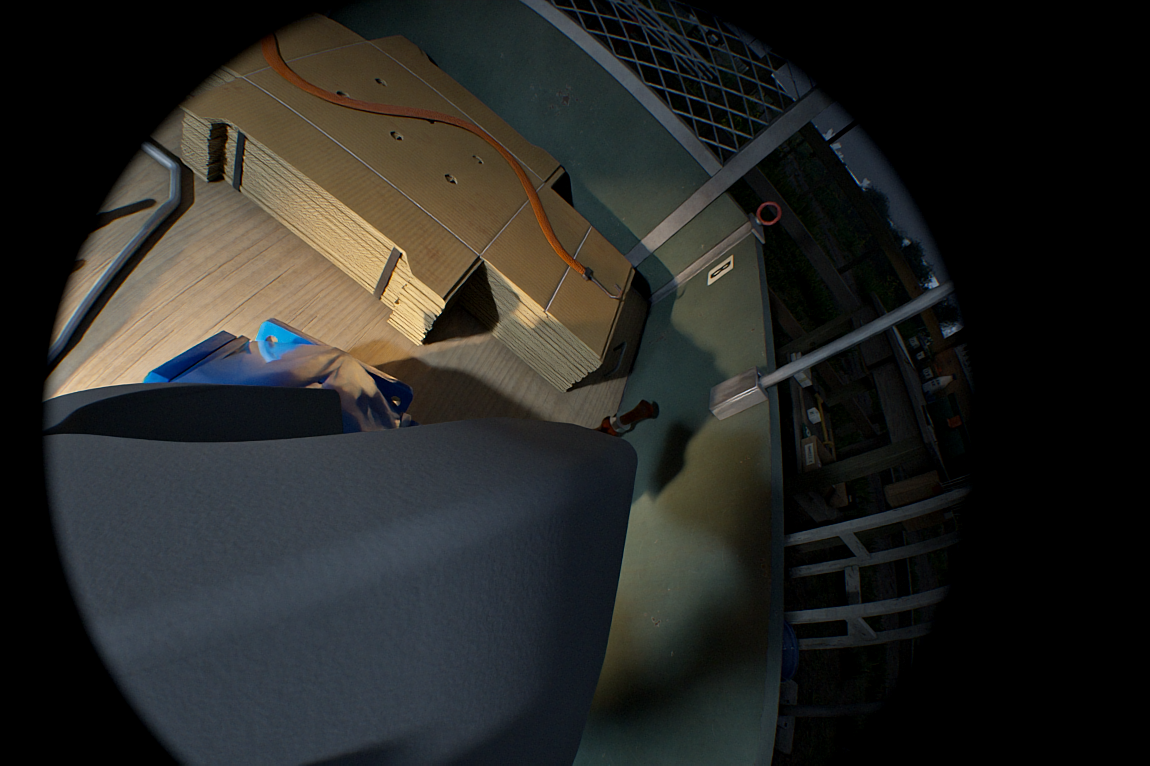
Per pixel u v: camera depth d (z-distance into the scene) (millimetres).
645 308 1033
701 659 351
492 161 713
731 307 695
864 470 1578
